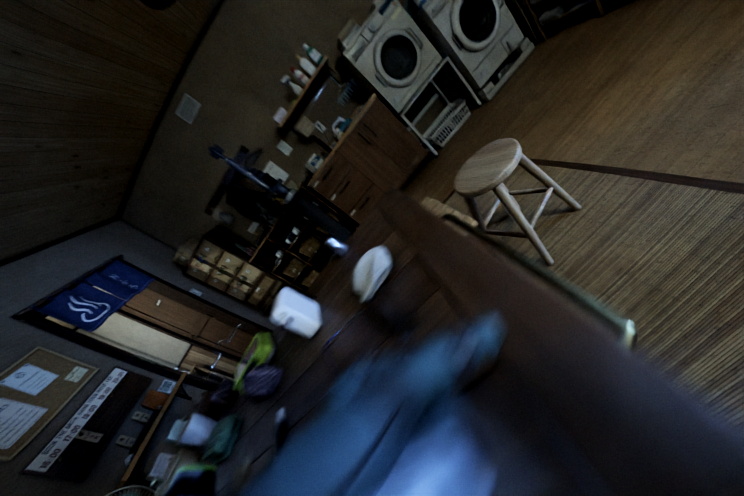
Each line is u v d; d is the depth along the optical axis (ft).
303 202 6.604
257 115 7.435
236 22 6.215
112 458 3.780
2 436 3.046
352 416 0.168
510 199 2.424
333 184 7.408
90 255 6.283
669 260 1.825
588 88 3.679
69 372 4.193
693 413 0.222
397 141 7.155
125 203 7.794
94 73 4.218
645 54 3.036
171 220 8.386
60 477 3.151
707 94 2.132
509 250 0.963
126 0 3.860
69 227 6.019
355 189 7.607
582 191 2.869
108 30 3.931
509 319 0.475
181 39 5.696
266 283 8.863
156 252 8.156
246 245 9.060
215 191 8.245
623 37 3.568
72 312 4.896
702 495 0.190
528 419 0.354
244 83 6.961
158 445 4.423
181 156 7.524
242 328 8.816
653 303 1.781
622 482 0.236
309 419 0.843
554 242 2.836
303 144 8.101
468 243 0.700
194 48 6.271
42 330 4.333
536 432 0.336
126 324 8.762
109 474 3.597
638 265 2.007
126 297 6.075
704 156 1.931
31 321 4.272
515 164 2.237
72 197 5.557
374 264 0.923
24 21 2.857
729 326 1.357
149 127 6.783
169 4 4.470
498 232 3.019
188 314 9.227
